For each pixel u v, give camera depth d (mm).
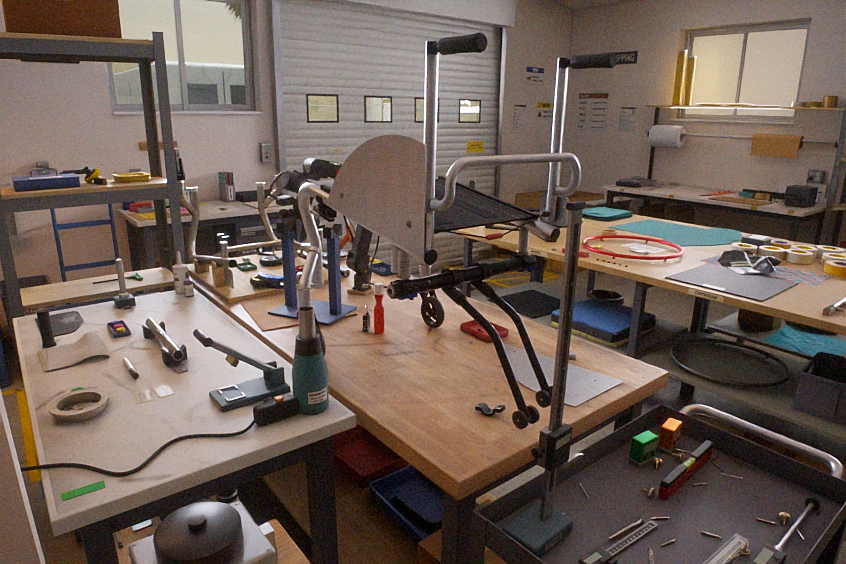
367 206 1179
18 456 2535
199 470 1036
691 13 5315
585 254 2826
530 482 1102
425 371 1459
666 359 2696
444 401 1306
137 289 2072
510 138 6200
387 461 2192
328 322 1758
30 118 3456
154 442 1120
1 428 684
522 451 1122
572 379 1415
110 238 3924
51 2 1719
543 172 6682
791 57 4833
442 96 5428
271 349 1582
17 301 1828
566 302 903
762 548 950
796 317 2042
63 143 3605
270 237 2603
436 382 1399
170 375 1412
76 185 1912
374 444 2305
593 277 4446
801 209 4295
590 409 1275
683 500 1124
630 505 1111
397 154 1065
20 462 2491
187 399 1295
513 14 5536
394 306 1952
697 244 3150
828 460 1171
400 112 5172
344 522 1859
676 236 3359
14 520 716
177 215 2095
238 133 4322
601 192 6487
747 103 5199
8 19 1662
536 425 1207
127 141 3846
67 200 1857
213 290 2081
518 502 1093
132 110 3935
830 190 4327
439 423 1212
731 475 1198
